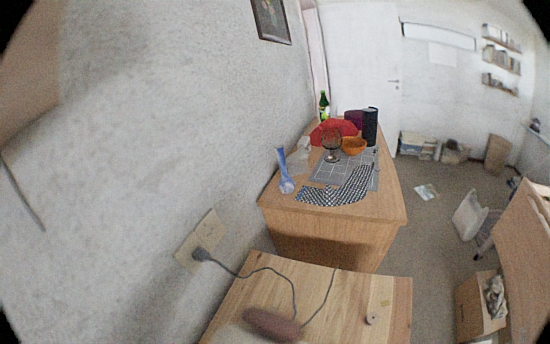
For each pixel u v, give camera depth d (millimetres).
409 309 272
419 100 1609
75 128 120
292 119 851
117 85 164
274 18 547
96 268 147
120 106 179
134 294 201
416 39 1144
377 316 265
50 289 63
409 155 2032
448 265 804
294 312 336
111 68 145
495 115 1028
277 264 475
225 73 382
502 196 939
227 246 459
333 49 1559
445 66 1167
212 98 359
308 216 518
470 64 932
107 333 125
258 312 159
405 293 309
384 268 1000
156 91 231
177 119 285
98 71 128
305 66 1014
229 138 435
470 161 1589
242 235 526
